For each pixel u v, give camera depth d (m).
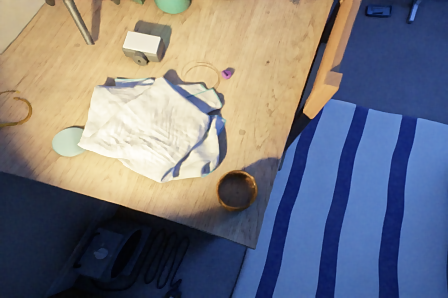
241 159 0.425
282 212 1.109
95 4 0.534
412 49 1.440
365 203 1.136
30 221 0.701
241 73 0.490
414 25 1.494
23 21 0.521
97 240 0.827
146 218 1.096
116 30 0.515
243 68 0.494
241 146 0.434
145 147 0.397
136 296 0.999
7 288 0.734
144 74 0.483
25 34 0.502
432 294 1.025
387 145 1.238
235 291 1.000
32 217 0.701
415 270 1.050
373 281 1.032
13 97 0.454
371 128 1.266
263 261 1.038
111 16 0.526
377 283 1.031
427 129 1.266
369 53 1.434
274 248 1.056
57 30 0.508
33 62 0.482
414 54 1.429
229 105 0.464
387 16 1.512
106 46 0.501
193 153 0.414
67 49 0.495
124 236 0.869
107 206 1.016
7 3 0.492
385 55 1.429
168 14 0.534
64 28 0.511
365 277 1.036
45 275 0.856
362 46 1.451
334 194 1.147
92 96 0.435
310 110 0.465
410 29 1.486
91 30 0.512
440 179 1.180
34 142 0.429
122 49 0.474
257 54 0.506
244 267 1.028
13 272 0.727
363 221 1.109
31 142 0.429
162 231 1.078
